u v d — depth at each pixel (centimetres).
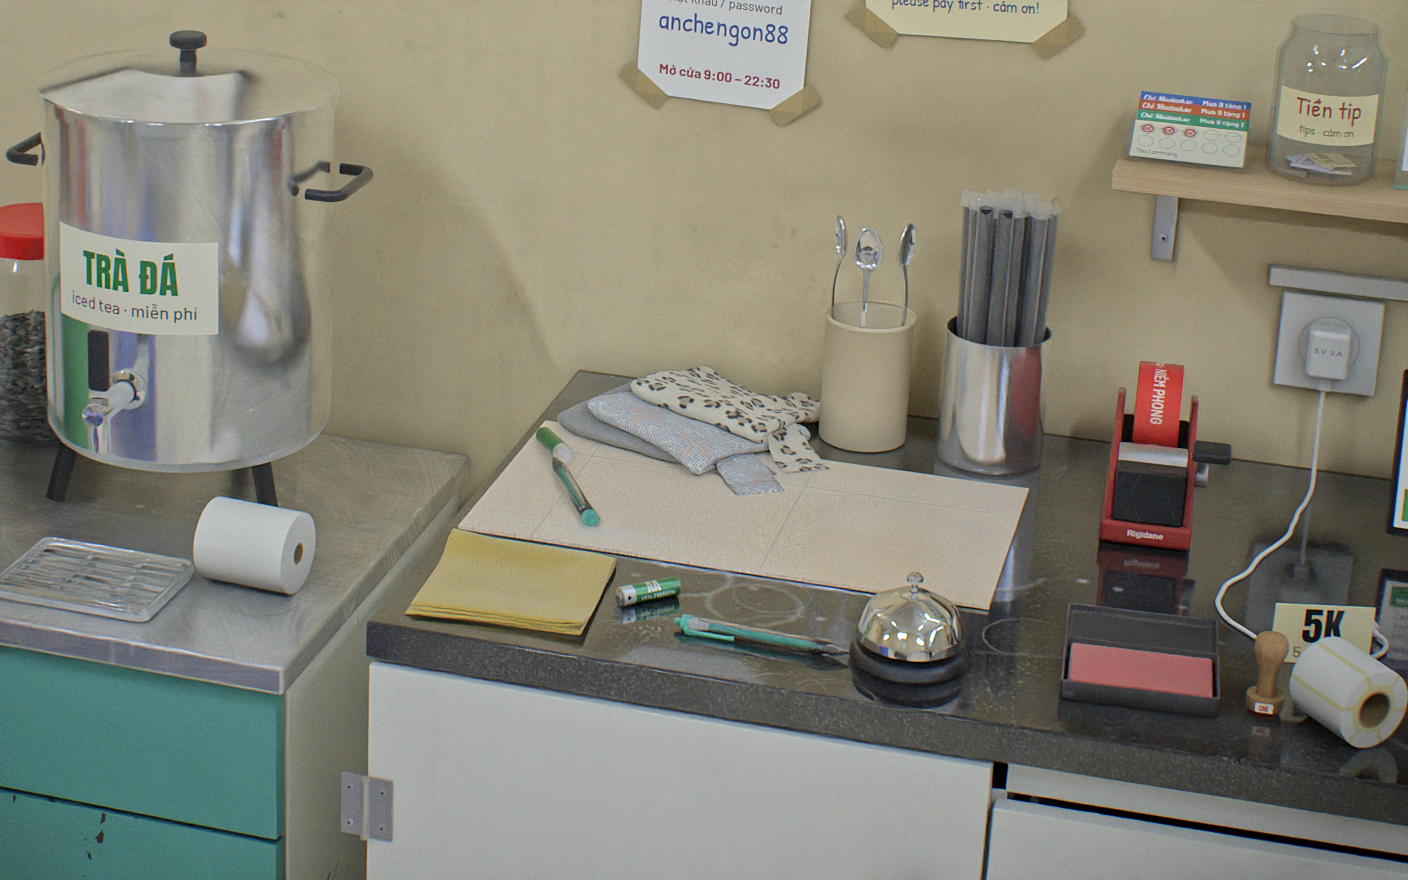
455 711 198.6
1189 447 219.0
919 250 239.0
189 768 219.3
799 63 237.1
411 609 200.7
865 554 212.8
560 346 250.5
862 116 237.2
